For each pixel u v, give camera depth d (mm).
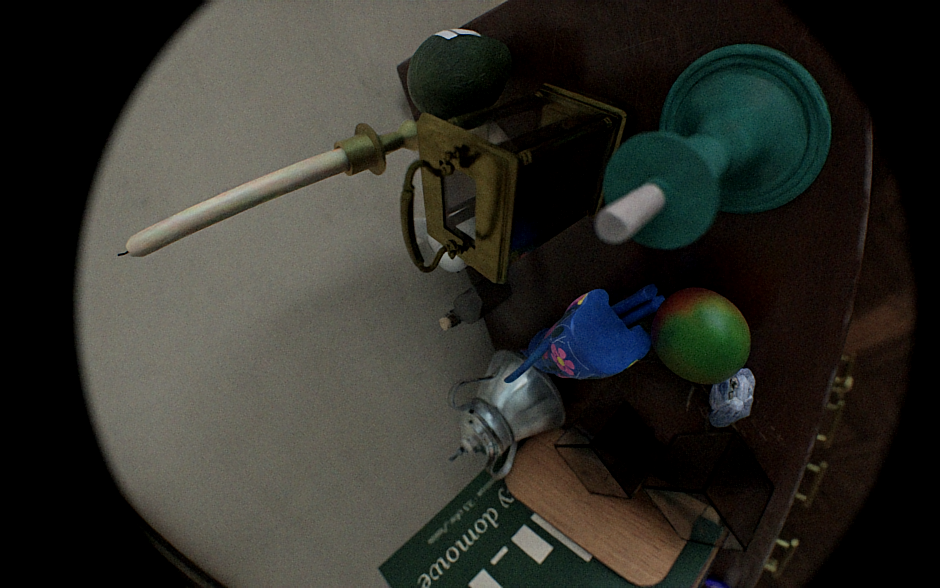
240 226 358
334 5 365
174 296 329
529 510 482
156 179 299
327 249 423
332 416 466
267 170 364
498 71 259
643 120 246
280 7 330
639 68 228
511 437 468
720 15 178
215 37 299
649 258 303
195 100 305
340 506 496
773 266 233
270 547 436
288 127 367
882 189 696
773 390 277
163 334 327
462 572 431
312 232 408
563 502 470
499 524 476
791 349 250
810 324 231
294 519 453
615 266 333
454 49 237
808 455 280
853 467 1066
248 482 406
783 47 165
